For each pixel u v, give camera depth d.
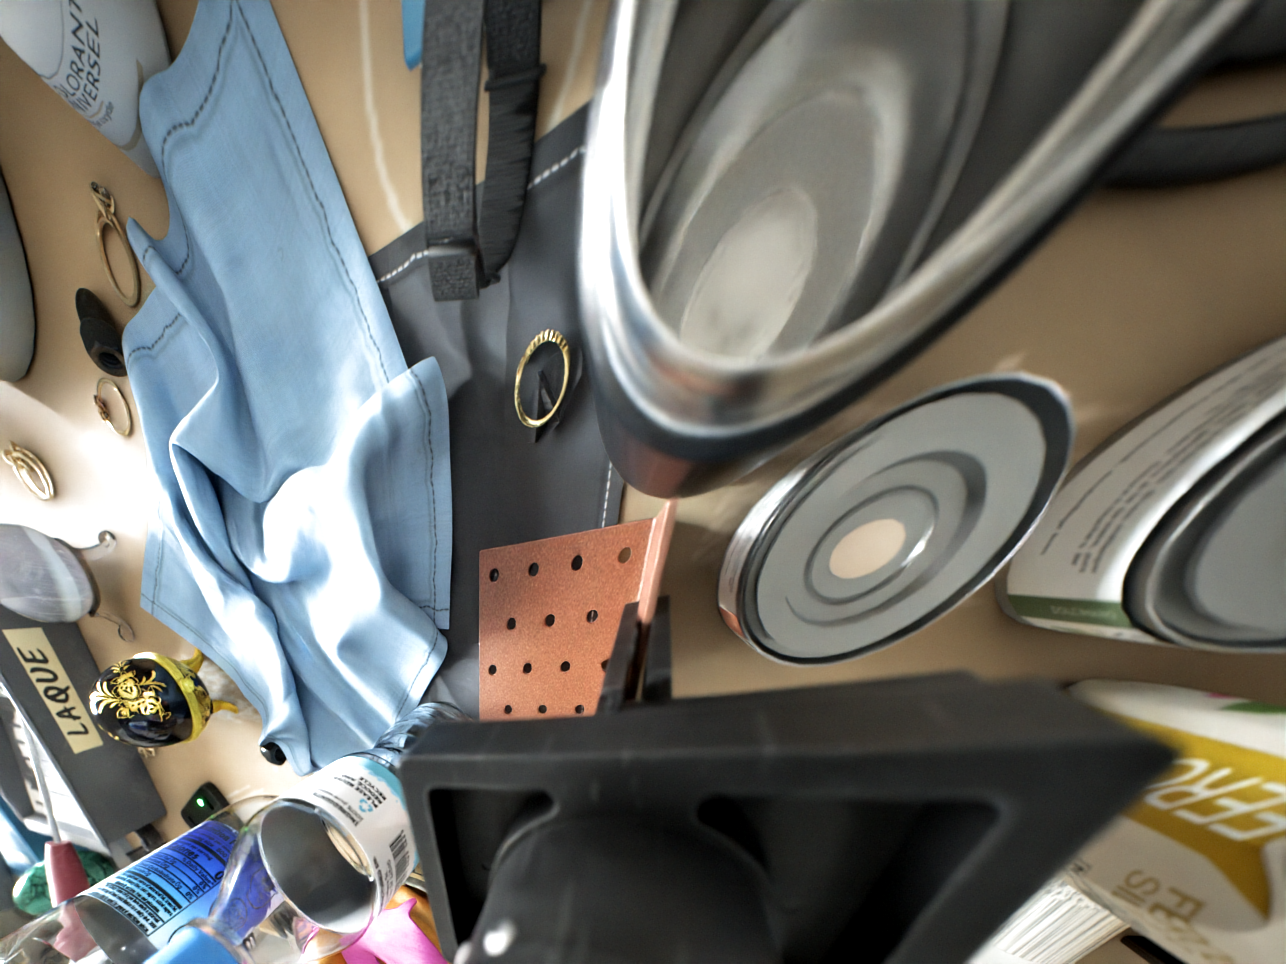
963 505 0.113
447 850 0.109
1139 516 0.110
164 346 0.215
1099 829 0.052
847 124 0.116
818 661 0.134
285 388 0.195
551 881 0.068
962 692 0.059
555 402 0.160
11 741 0.435
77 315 0.230
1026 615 0.140
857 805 0.070
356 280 0.171
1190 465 0.106
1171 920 0.103
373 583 0.191
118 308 0.219
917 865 0.066
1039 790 0.052
